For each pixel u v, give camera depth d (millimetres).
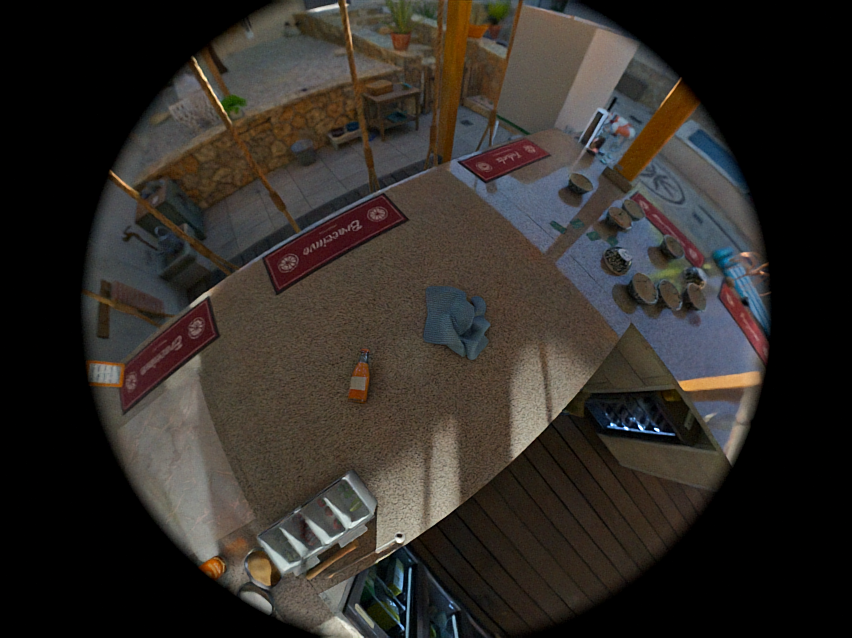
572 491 1256
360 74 2124
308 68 2368
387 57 2328
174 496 466
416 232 873
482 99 3058
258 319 718
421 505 531
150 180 1498
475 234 879
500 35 5794
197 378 625
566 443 1400
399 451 587
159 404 575
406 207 925
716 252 2097
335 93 2095
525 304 770
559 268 835
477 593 993
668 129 717
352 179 2308
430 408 635
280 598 390
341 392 643
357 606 478
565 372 682
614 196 1048
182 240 1656
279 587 404
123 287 986
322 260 809
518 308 763
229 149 1873
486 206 944
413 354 694
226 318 714
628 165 989
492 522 1192
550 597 958
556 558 1074
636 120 3797
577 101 1254
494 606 953
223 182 2086
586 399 1262
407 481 556
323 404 626
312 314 732
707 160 2547
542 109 1349
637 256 888
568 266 841
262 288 764
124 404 552
